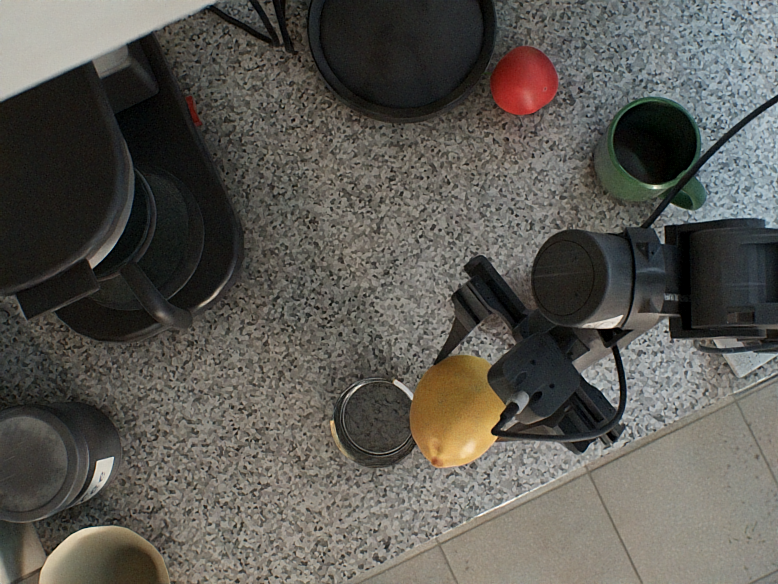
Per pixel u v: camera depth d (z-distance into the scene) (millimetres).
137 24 341
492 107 982
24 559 899
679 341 959
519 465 949
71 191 637
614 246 640
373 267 968
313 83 986
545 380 672
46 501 825
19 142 640
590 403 761
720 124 979
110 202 636
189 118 944
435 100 969
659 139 967
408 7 976
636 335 688
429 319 963
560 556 1831
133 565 943
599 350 717
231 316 965
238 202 975
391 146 980
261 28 992
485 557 1832
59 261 633
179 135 940
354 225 972
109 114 645
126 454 953
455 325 778
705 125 979
